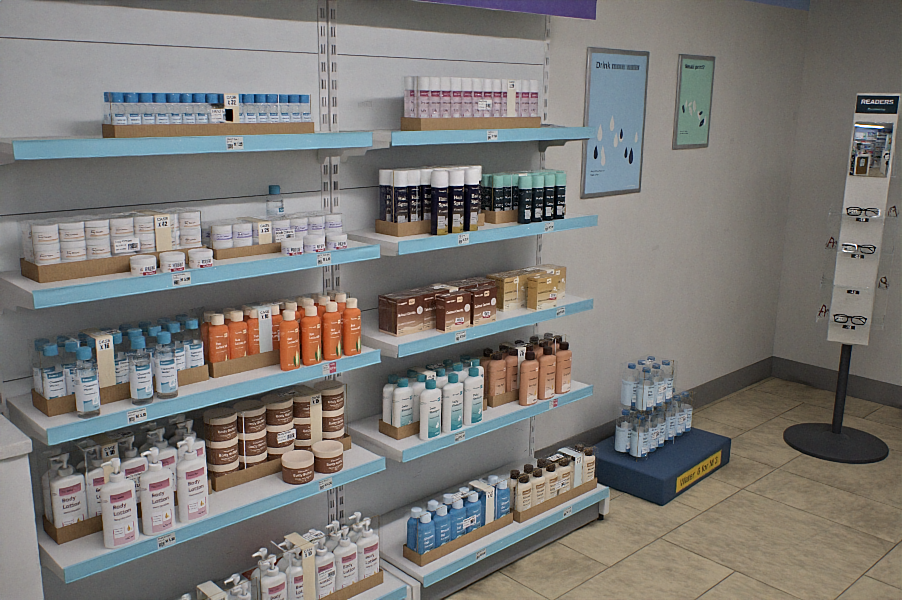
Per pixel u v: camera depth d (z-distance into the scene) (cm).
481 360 302.3
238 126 216.3
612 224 374.4
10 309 196.4
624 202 377.6
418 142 250.5
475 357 321.8
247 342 230.9
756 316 483.1
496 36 299.6
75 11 204.0
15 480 174.8
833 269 472.3
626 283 389.8
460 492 284.3
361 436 277.0
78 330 218.1
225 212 240.3
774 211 475.3
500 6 269.4
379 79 268.5
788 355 498.8
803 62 467.3
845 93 453.7
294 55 246.4
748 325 478.4
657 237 400.4
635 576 293.8
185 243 214.8
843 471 379.2
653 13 367.4
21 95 199.2
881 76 439.6
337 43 255.6
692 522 331.8
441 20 281.3
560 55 331.7
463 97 265.5
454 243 263.7
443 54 284.5
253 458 241.0
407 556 273.9
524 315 292.1
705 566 300.7
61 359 216.5
